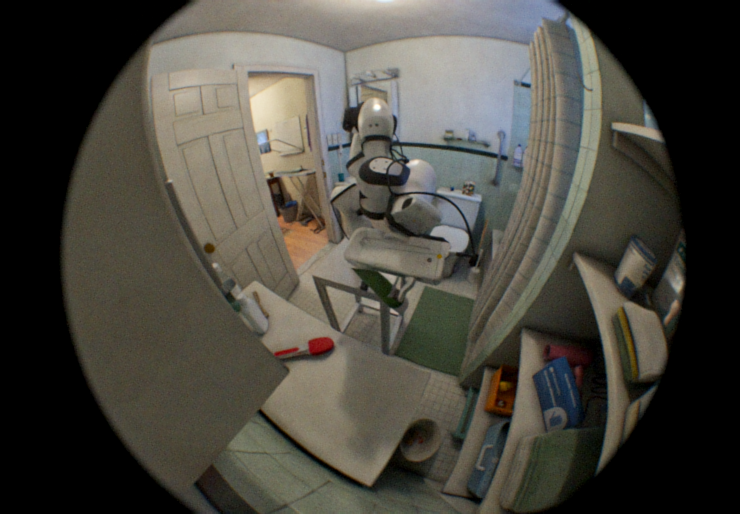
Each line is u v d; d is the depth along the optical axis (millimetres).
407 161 385
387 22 815
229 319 58
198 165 725
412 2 507
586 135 219
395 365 486
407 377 454
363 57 1407
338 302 1739
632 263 160
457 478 377
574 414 189
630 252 169
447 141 1651
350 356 515
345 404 400
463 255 315
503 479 182
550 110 376
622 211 199
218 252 980
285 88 2016
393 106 1576
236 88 760
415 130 1737
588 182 247
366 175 379
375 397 414
